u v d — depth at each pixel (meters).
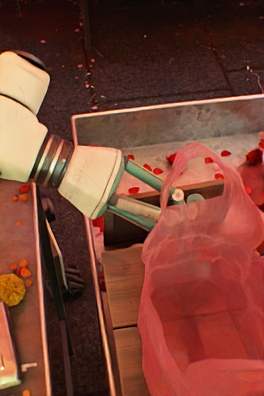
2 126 0.575
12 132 0.579
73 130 0.924
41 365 0.761
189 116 0.987
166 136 1.015
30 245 0.900
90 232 0.779
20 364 0.739
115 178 0.593
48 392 0.654
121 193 0.945
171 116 0.981
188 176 0.971
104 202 0.593
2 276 0.818
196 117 0.991
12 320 0.809
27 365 0.760
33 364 0.761
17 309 0.821
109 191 0.591
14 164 0.580
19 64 0.602
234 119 1.009
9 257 0.885
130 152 1.014
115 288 0.690
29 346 0.780
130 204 0.601
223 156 1.002
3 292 0.808
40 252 0.795
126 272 0.705
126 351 0.637
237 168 0.982
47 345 0.697
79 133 0.976
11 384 0.738
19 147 0.582
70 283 1.734
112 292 0.687
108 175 0.590
